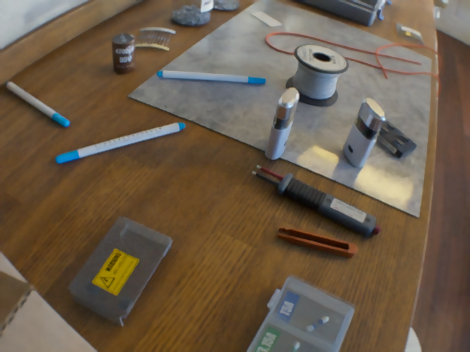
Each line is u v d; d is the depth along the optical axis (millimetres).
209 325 274
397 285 316
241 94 474
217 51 543
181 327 270
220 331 271
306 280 310
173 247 315
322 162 408
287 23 649
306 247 333
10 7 400
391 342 278
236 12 658
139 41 543
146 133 392
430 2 988
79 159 368
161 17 609
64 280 279
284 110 353
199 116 434
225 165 388
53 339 146
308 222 352
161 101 444
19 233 300
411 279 321
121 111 426
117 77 472
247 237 332
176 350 257
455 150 2002
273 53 561
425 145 459
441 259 1462
